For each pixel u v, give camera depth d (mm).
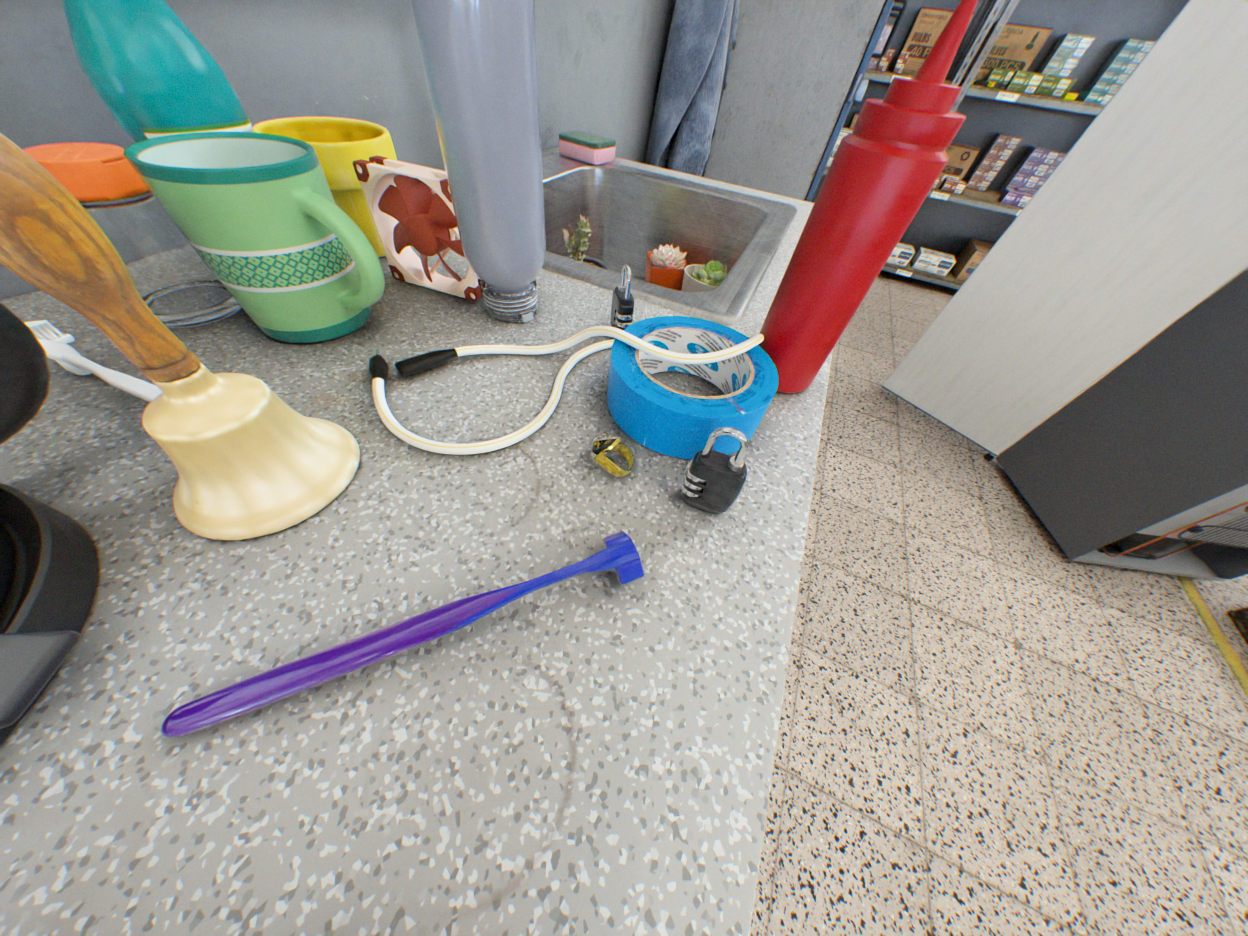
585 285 392
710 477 196
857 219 209
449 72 206
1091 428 1282
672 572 194
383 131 344
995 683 1036
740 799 139
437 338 307
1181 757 962
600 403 274
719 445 238
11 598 145
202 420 158
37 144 277
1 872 112
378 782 132
